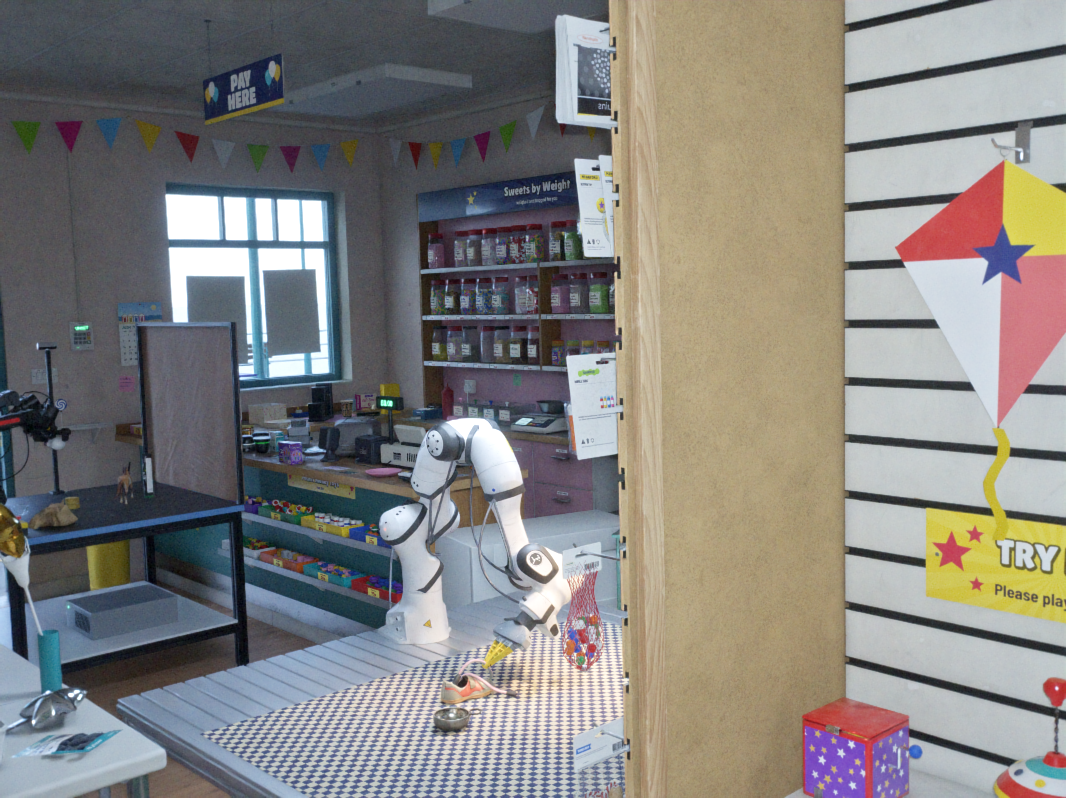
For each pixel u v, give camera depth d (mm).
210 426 5324
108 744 2392
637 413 1575
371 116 7688
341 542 4940
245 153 7232
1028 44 1669
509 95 6855
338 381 7827
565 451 6144
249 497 5813
